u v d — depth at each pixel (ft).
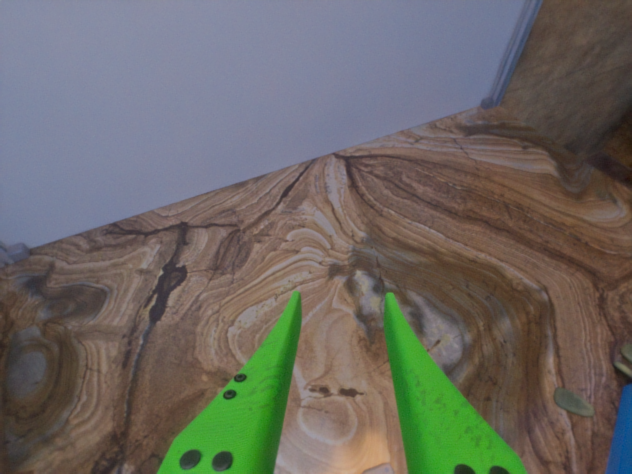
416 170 3.160
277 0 2.204
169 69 2.202
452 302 2.308
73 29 1.860
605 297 2.320
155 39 2.057
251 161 2.982
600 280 2.404
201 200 2.941
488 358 2.070
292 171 3.168
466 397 1.934
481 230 2.701
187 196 2.938
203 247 2.622
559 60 4.729
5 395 1.964
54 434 1.838
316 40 2.497
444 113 3.662
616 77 5.750
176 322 2.236
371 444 1.794
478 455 0.242
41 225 2.541
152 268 2.505
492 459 0.239
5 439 1.825
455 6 2.816
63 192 2.445
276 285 2.404
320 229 2.723
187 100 2.386
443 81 3.335
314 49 2.537
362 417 1.875
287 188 3.025
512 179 3.070
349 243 2.632
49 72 1.942
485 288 2.373
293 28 2.367
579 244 2.605
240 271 2.481
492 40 3.250
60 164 2.307
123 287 2.406
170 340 2.160
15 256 2.518
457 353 2.091
